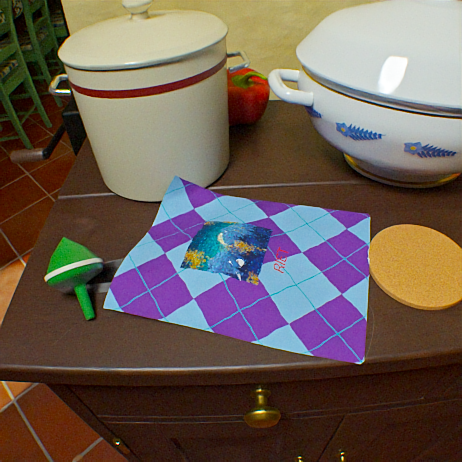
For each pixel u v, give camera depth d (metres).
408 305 0.307
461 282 0.315
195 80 0.337
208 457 0.545
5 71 2.024
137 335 0.300
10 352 0.288
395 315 0.302
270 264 0.334
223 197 0.416
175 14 0.370
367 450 0.582
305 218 0.388
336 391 0.362
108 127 0.353
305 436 0.471
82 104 0.353
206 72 0.342
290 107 0.568
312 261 0.346
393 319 0.299
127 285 0.320
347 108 0.336
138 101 0.329
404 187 0.421
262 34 0.523
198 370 0.277
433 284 0.316
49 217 0.409
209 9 0.497
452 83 0.286
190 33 0.328
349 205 0.402
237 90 0.475
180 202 0.404
